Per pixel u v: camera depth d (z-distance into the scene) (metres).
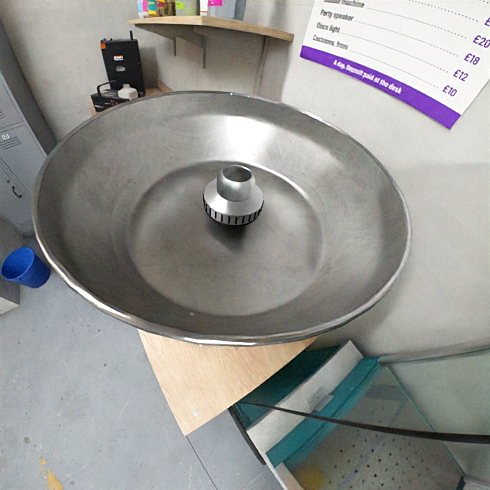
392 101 0.305
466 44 0.169
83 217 0.227
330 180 0.402
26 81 0.862
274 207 0.414
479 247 0.270
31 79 0.881
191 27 0.619
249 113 0.427
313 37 0.357
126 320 0.103
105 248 0.239
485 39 0.147
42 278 1.136
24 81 0.833
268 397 0.570
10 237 1.163
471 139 0.227
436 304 0.374
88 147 0.253
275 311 0.264
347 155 0.363
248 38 0.434
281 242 0.361
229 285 0.295
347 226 0.342
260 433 0.392
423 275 0.385
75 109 1.218
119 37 1.021
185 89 1.058
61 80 1.011
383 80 0.297
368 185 0.326
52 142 1.191
